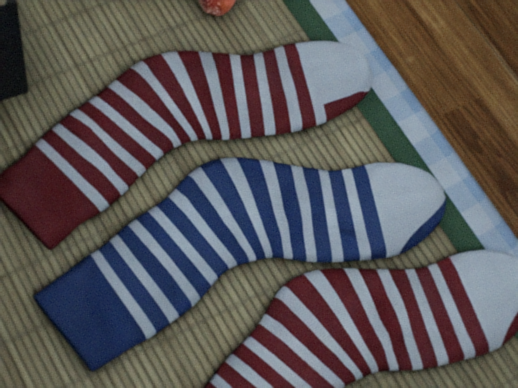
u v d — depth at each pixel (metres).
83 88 0.860
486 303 0.797
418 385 0.771
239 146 0.849
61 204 0.800
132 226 0.799
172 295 0.775
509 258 0.818
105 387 0.747
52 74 0.863
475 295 0.799
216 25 0.902
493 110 1.514
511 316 0.795
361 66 0.886
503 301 0.800
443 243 0.827
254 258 0.799
